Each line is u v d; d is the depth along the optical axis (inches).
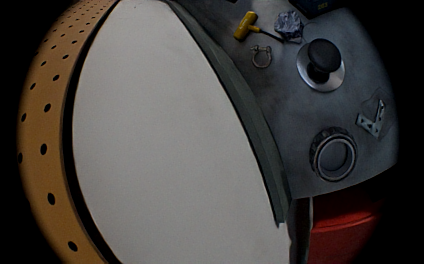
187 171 3.49
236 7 5.98
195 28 7.20
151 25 4.98
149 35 4.52
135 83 3.29
